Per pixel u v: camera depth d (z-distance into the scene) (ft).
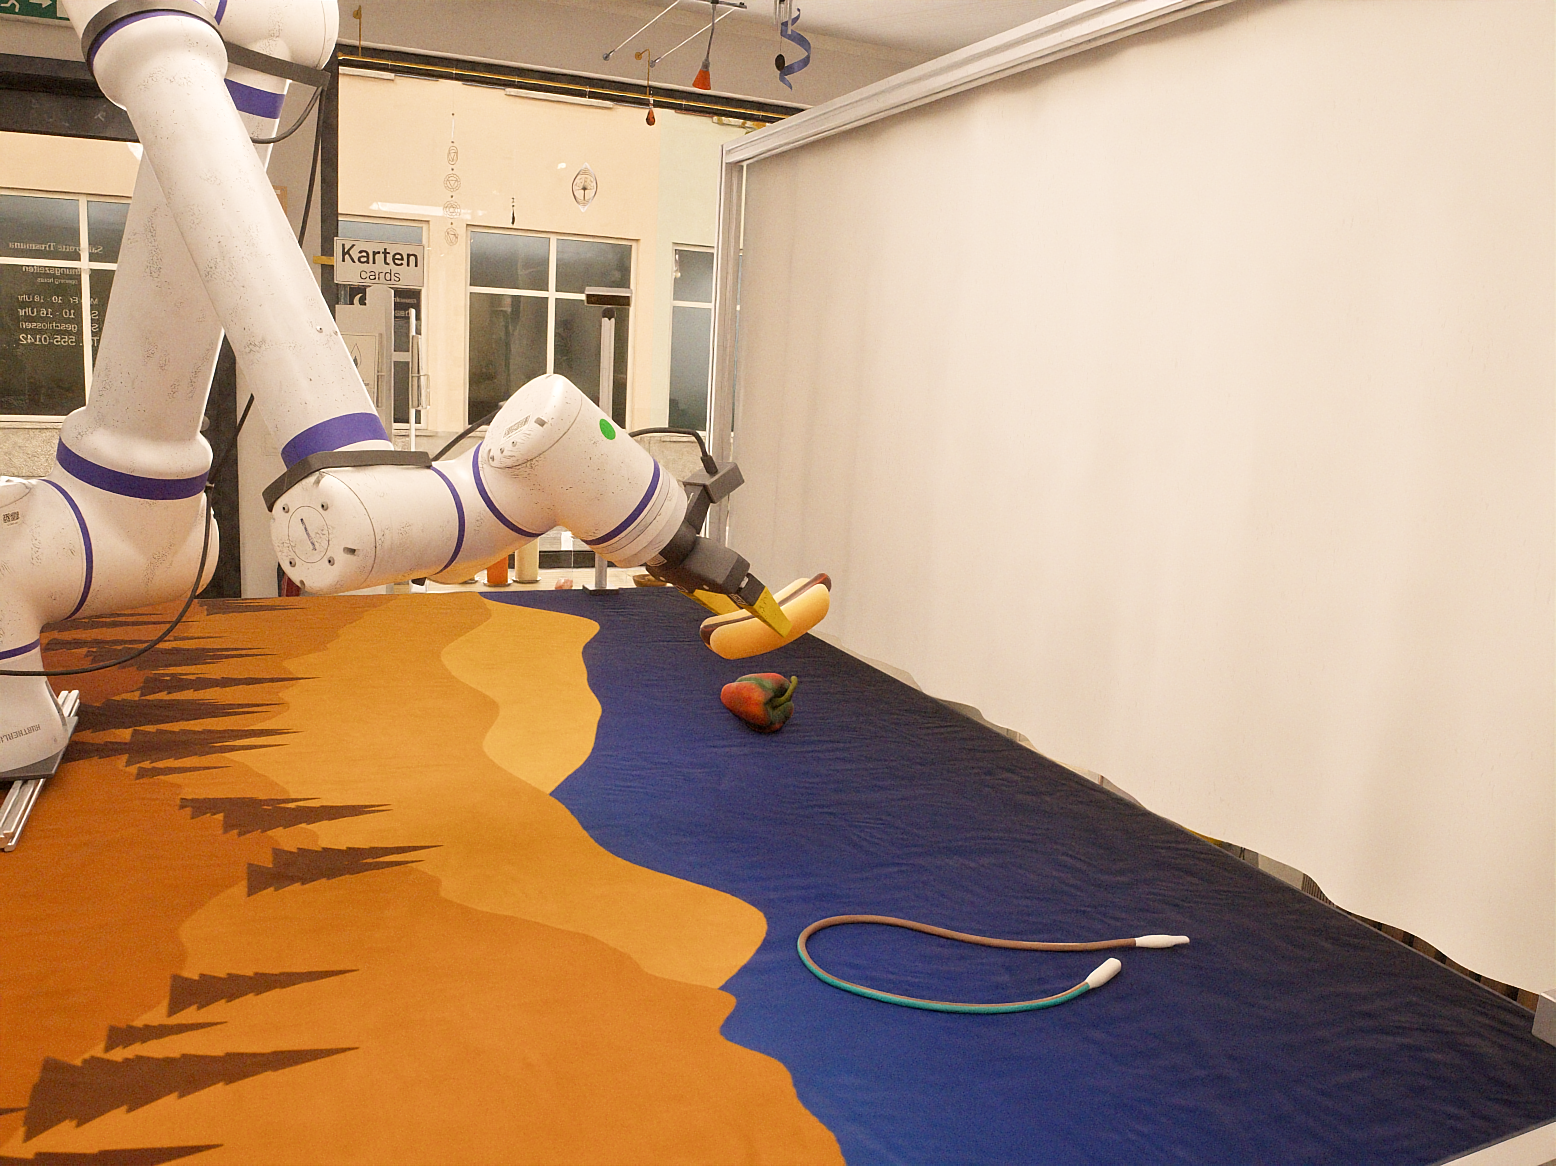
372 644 6.100
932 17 13.208
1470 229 3.128
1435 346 3.236
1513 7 2.992
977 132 5.267
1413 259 3.347
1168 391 4.262
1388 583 3.399
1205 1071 2.659
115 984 2.759
